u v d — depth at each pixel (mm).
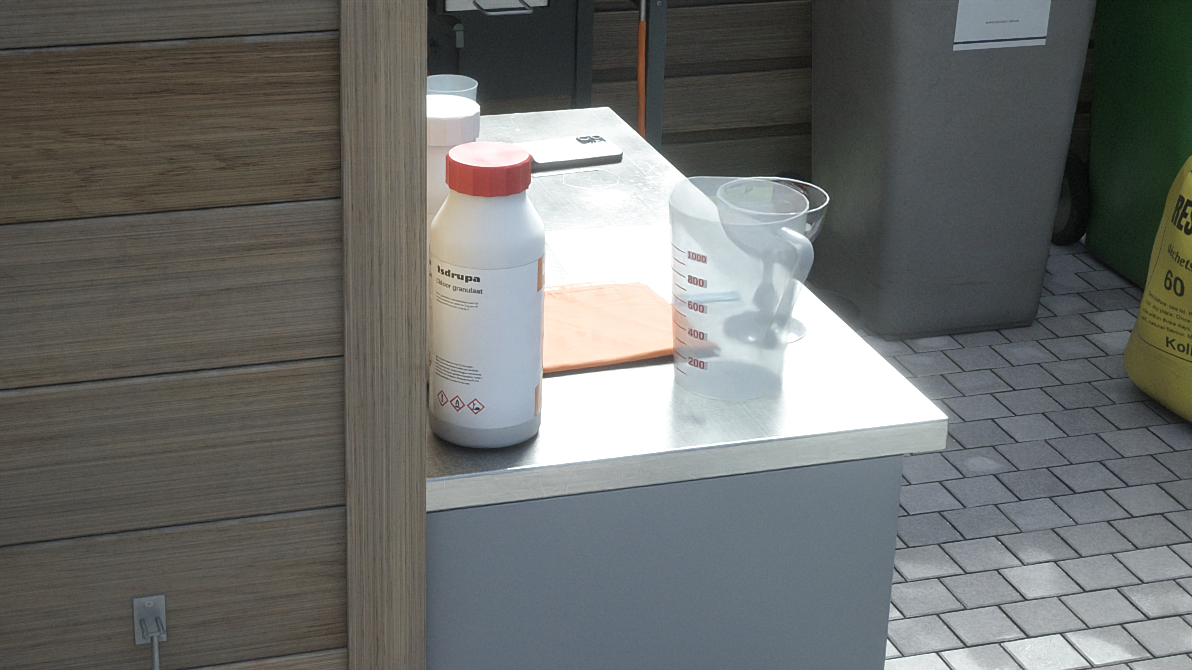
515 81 4360
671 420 1920
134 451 1696
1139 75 4504
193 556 1744
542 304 1842
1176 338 3944
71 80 1576
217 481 1727
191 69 1600
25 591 1711
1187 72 4341
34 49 1563
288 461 1739
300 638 1801
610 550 1884
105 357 1661
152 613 1749
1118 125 4607
